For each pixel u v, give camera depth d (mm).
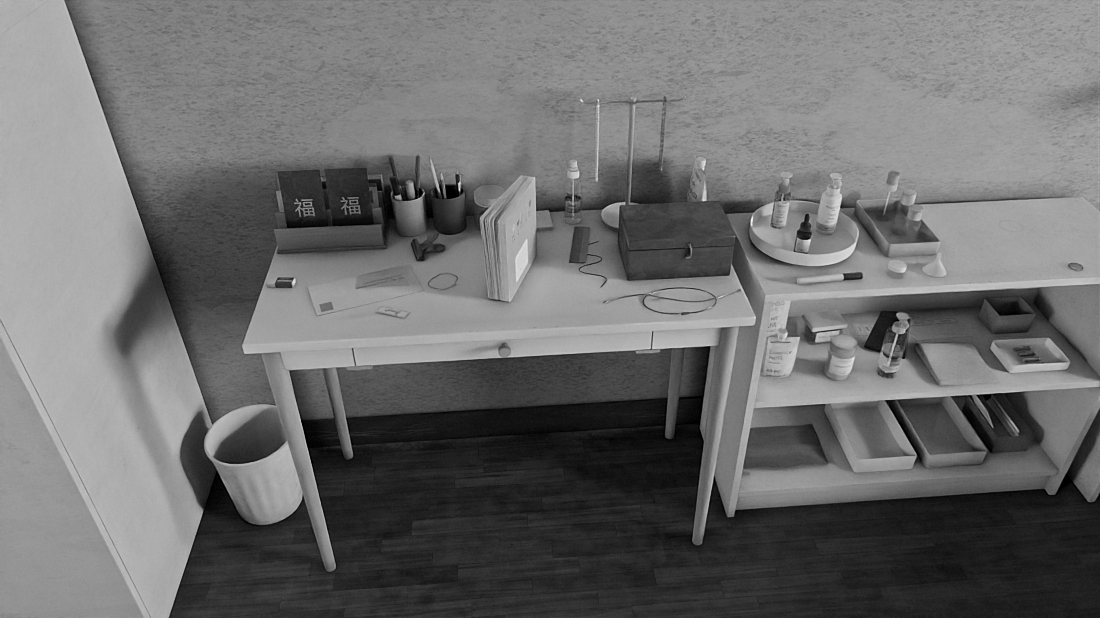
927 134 1976
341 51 1751
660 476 2304
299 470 1842
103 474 1689
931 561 2073
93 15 1669
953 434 2296
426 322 1653
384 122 1851
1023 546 2107
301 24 1712
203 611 1976
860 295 1775
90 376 1658
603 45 1788
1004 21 1827
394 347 1666
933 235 1879
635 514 2199
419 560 2087
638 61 1815
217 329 2145
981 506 2211
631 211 1800
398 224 1902
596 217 1977
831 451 2253
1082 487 2239
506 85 1823
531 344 1690
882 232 1946
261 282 2072
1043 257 1861
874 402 2375
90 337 1666
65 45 1630
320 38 1731
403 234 1911
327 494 2261
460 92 1824
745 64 1838
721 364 1754
